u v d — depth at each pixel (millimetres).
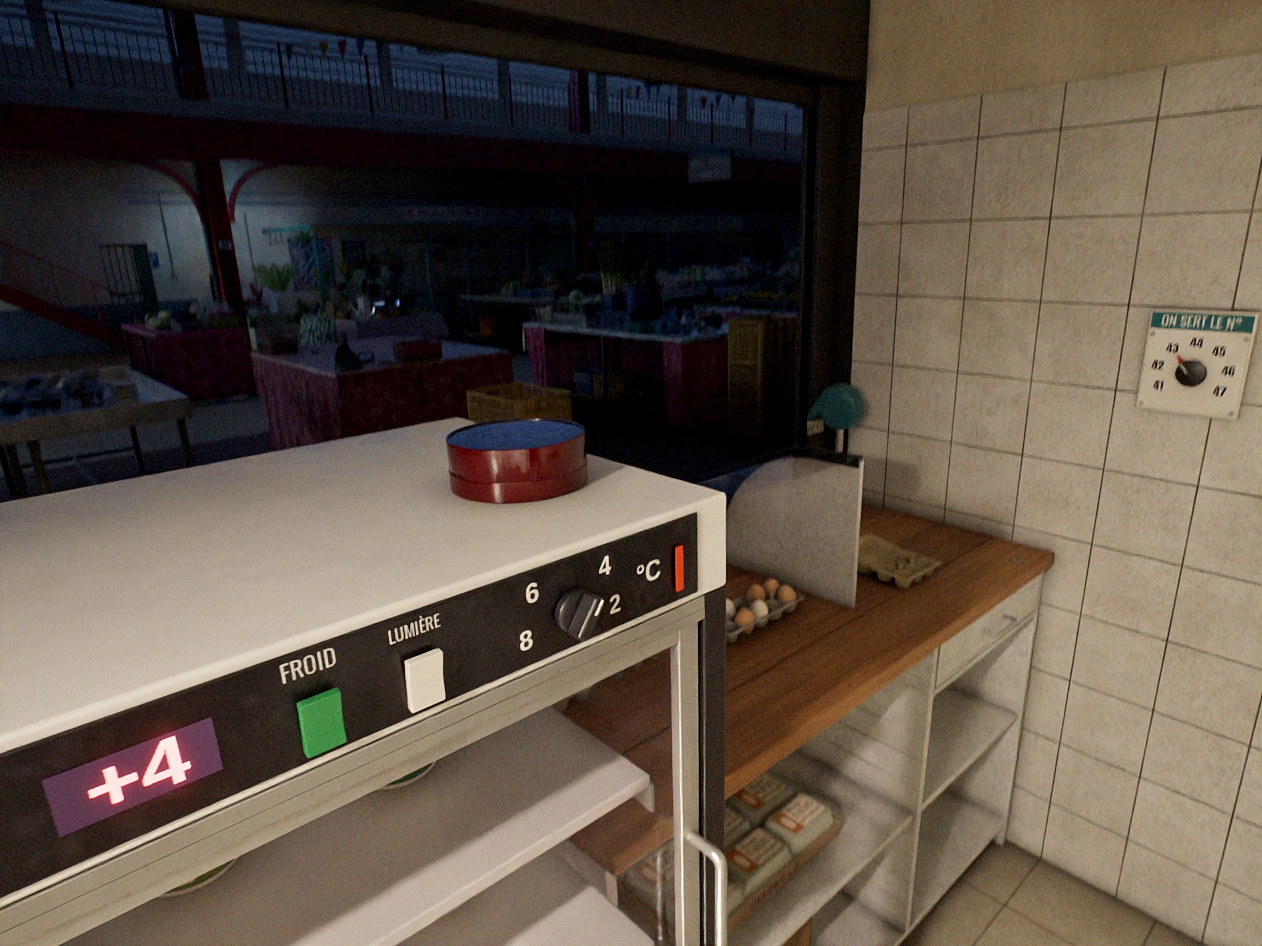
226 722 426
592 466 772
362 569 538
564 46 1592
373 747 495
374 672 482
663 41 1655
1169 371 1742
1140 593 1905
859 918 1964
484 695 547
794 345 6886
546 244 20272
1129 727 1996
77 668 417
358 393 5761
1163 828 1990
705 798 758
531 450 655
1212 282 1659
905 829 1846
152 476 778
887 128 2115
